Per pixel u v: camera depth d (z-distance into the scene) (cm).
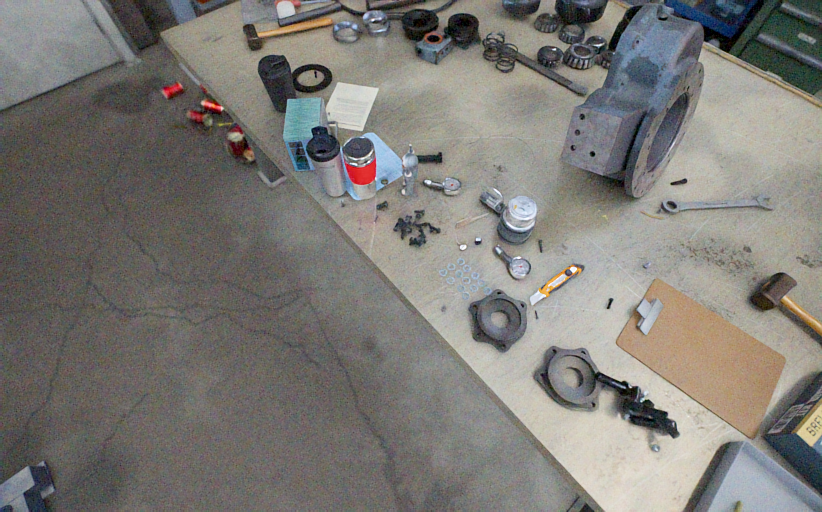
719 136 130.3
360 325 183.4
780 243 110.2
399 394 168.5
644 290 103.0
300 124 112.9
